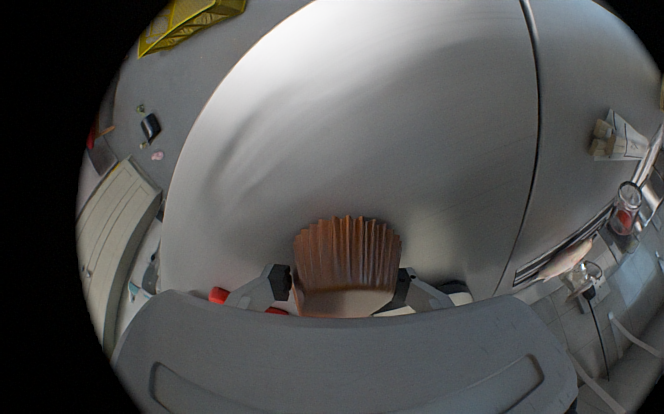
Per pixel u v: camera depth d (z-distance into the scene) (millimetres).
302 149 53
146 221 525
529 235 135
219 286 125
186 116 441
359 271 70
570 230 162
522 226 121
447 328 60
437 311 70
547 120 51
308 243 78
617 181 97
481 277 196
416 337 55
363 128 52
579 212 128
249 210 67
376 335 54
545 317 358
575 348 239
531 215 109
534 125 54
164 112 313
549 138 58
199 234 69
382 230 85
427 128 54
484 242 124
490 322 63
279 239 85
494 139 59
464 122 53
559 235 161
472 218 98
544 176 78
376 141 56
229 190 56
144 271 461
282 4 244
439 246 116
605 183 95
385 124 52
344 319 60
